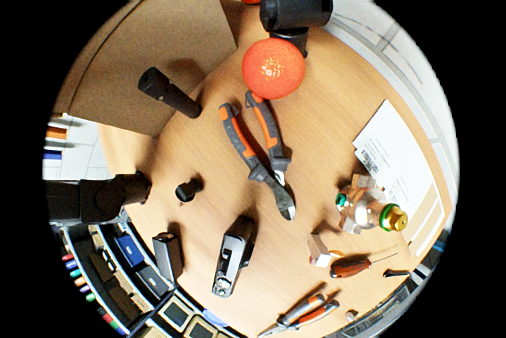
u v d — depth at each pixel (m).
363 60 0.163
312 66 0.183
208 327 0.975
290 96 0.191
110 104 0.114
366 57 0.168
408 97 0.145
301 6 0.075
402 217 0.070
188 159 0.220
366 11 0.087
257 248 0.200
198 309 1.109
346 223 0.144
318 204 0.184
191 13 0.098
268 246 0.197
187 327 0.860
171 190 0.227
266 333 0.185
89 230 0.826
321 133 0.183
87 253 0.804
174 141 0.225
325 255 0.128
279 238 0.194
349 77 0.171
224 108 0.180
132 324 0.620
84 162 0.584
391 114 0.153
